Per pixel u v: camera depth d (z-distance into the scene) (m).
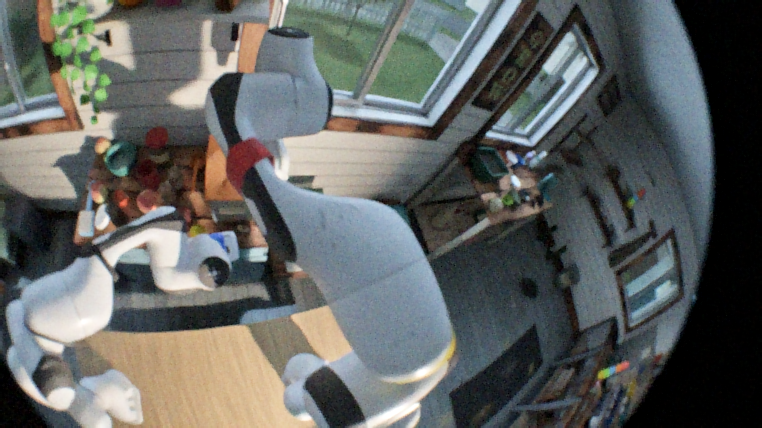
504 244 2.388
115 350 0.479
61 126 0.579
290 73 0.321
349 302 0.196
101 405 0.202
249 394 0.595
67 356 0.558
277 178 0.239
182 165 0.897
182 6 0.428
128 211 0.708
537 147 1.769
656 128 0.928
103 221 0.622
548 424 0.778
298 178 1.370
